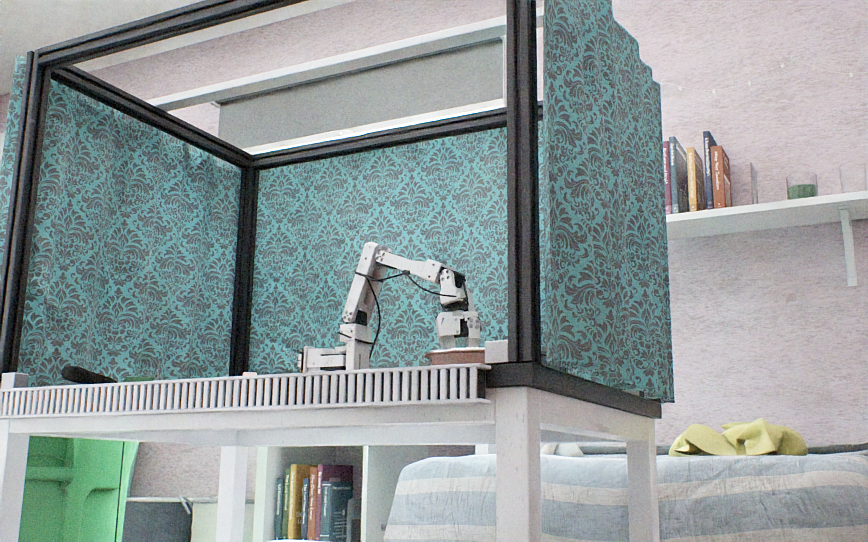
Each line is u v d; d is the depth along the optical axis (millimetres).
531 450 1024
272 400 1138
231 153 1975
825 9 2677
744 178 2684
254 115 3597
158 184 1846
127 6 3561
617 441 1518
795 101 2662
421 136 1845
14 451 1408
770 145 2669
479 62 3167
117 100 1692
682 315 2686
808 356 2505
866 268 2484
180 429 1258
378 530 2634
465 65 3191
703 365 2629
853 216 2488
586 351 1094
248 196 2020
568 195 1127
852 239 2512
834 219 2518
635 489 1487
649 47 2907
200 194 1944
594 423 1239
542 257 1726
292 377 1131
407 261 1500
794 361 2519
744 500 1528
